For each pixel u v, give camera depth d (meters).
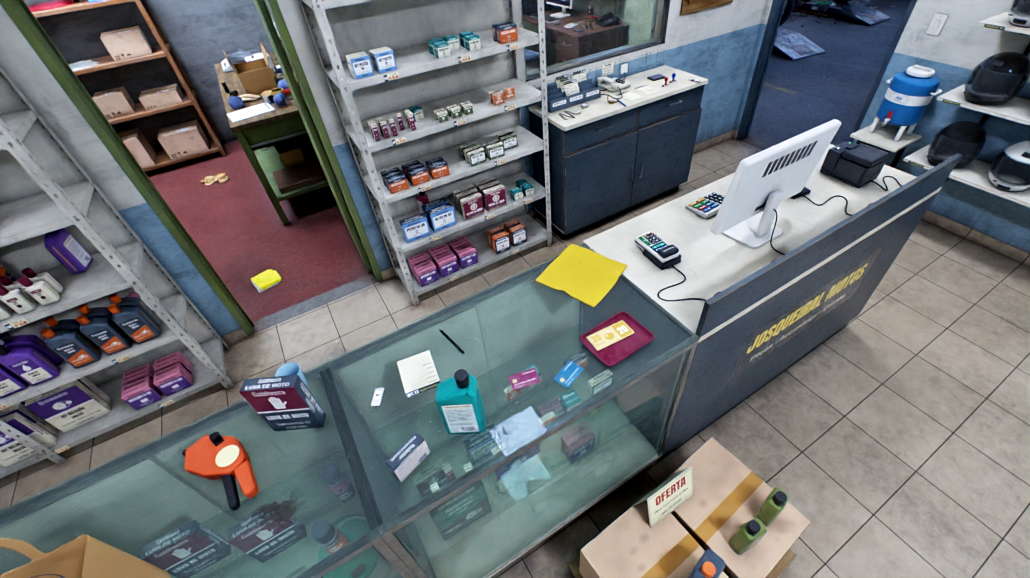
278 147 4.007
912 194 1.743
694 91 3.090
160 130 4.526
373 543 1.043
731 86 3.898
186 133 4.482
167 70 4.409
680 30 3.242
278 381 1.127
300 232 3.602
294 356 2.651
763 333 1.722
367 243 2.870
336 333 2.766
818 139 1.528
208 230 3.714
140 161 4.402
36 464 2.230
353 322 2.826
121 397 2.237
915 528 1.778
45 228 1.677
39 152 1.803
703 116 3.927
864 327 2.538
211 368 2.379
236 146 4.922
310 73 2.172
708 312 1.318
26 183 1.834
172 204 4.074
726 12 3.378
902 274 2.827
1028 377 2.235
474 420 1.151
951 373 2.283
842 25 6.818
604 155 2.954
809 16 7.285
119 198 2.046
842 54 5.865
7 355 1.873
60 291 1.899
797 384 2.298
